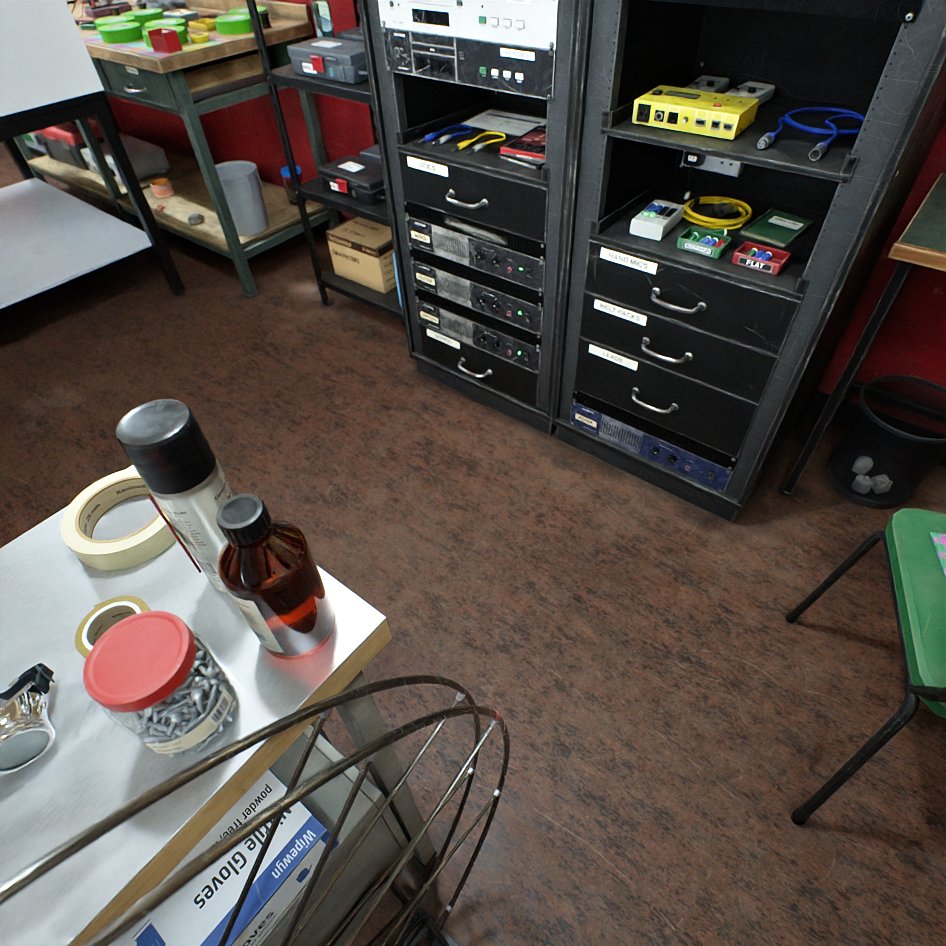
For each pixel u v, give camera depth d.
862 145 0.966
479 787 1.207
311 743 0.431
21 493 1.818
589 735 1.269
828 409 1.474
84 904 0.365
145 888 0.390
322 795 0.710
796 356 1.243
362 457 1.874
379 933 0.849
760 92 1.251
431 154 1.522
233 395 2.112
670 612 1.463
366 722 0.613
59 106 1.983
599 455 1.817
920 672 0.864
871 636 1.401
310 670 0.464
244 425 1.999
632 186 1.537
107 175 2.783
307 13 2.217
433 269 1.773
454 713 0.508
